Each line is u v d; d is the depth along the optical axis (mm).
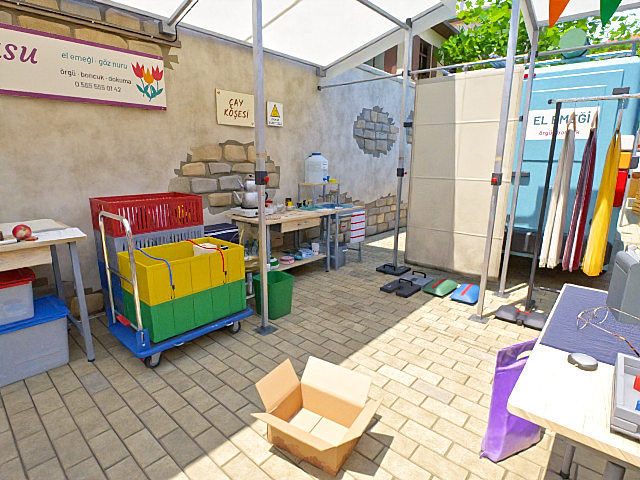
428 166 3116
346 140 4324
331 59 3589
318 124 3882
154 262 2121
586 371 667
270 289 2343
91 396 1613
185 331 1923
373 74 4519
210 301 2023
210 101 2855
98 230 2218
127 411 1516
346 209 3481
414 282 3102
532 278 2454
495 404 1227
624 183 2565
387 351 2032
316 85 3765
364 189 4794
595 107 2597
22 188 2031
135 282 1664
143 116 2490
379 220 5226
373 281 3218
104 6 2201
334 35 3099
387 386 1715
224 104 2934
